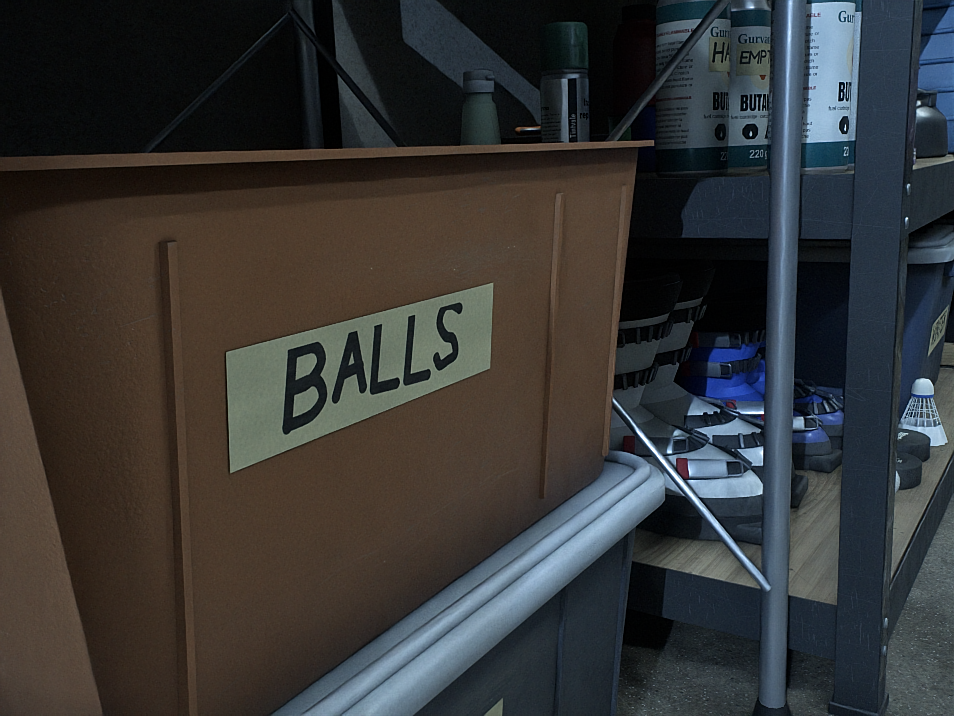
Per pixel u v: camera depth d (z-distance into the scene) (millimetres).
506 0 1387
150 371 334
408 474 486
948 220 1543
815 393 1287
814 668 913
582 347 645
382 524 474
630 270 1086
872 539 792
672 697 874
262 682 415
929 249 1235
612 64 1697
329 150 379
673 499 977
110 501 337
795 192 713
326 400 419
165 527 353
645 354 994
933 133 1191
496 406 555
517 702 595
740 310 1165
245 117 986
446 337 495
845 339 1332
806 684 887
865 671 817
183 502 354
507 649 571
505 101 1407
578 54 912
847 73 811
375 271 435
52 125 808
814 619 836
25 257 305
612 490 669
